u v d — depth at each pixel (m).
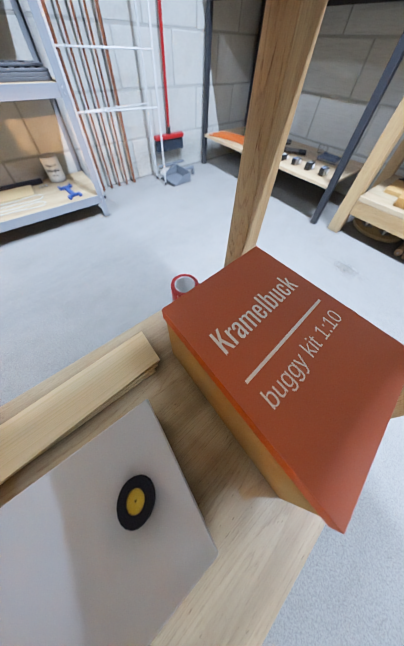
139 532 0.222
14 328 0.730
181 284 0.534
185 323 0.319
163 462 0.260
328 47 1.231
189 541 0.219
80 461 0.258
